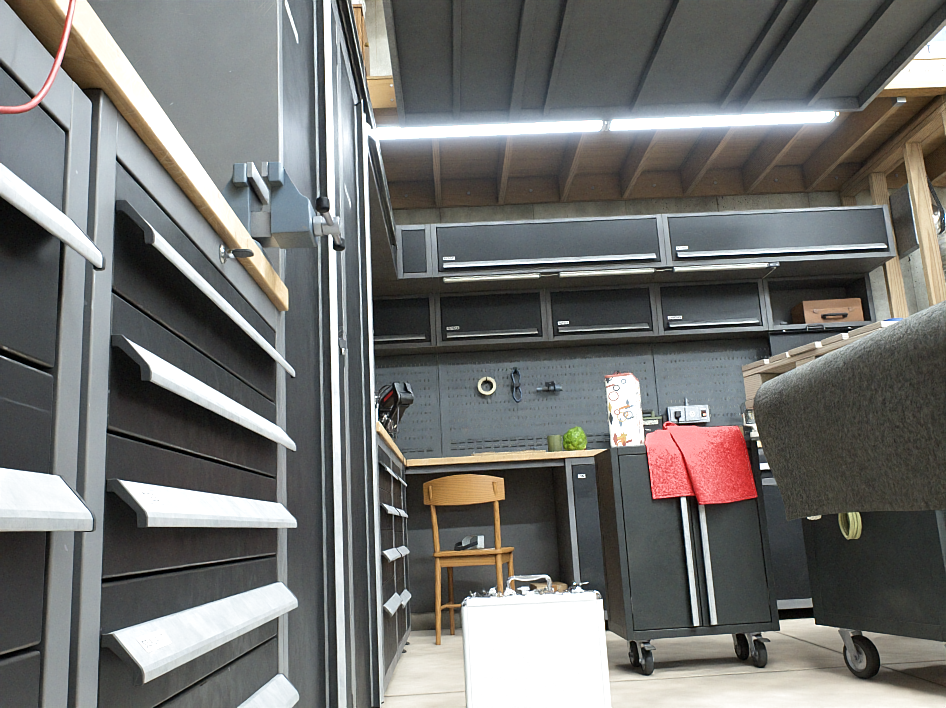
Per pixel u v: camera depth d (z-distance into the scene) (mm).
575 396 5120
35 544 502
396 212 5415
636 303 5050
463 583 4937
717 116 4148
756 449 3252
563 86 3909
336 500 1659
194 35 1379
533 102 4041
